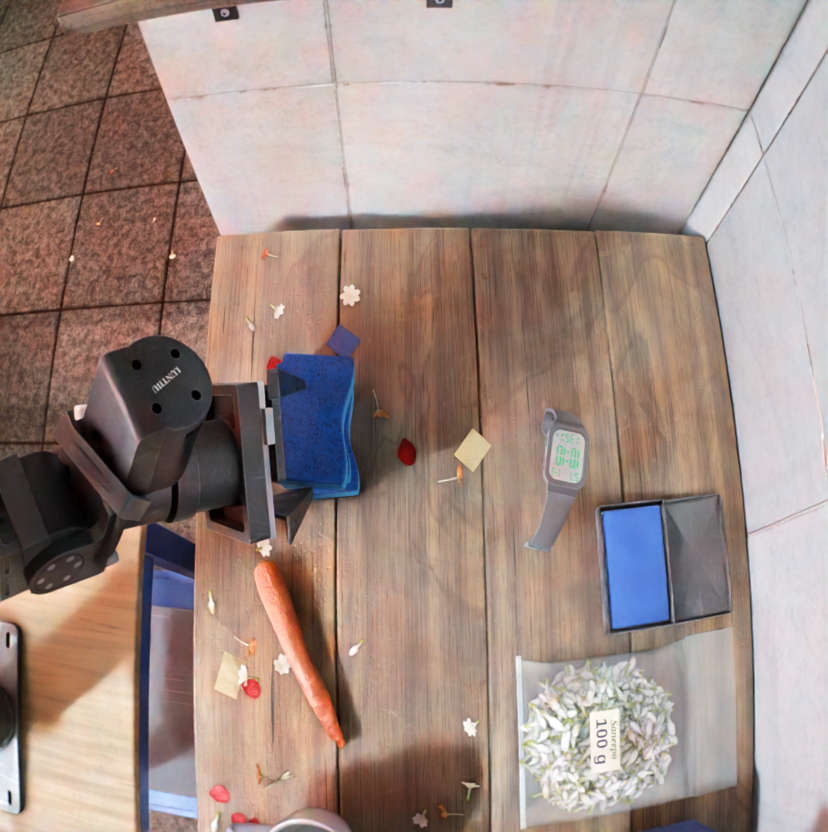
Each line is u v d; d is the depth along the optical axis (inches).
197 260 60.45
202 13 19.18
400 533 24.92
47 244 61.15
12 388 56.88
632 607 23.62
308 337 26.97
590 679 22.33
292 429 22.64
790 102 19.98
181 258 60.52
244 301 27.38
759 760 22.07
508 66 22.14
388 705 23.19
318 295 27.47
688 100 23.13
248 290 27.52
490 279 27.77
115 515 14.10
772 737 21.32
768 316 23.21
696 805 21.92
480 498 25.30
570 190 28.90
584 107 23.94
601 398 26.42
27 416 56.14
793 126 19.99
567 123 24.84
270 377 18.80
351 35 20.72
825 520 19.15
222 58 21.17
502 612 24.15
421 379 26.55
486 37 20.90
